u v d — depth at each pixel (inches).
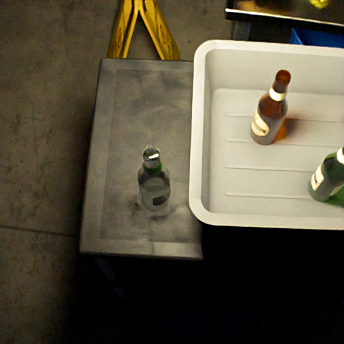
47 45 88.92
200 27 90.07
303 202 41.26
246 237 40.39
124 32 70.61
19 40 89.43
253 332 71.15
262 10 48.01
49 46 88.83
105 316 72.09
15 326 71.47
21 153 81.35
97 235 40.52
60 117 83.65
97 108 44.62
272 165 42.44
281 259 39.73
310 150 42.93
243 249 40.05
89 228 40.73
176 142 43.39
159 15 74.78
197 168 37.03
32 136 82.43
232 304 66.90
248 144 43.14
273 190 41.65
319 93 44.70
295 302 66.89
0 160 80.93
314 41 72.91
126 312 72.31
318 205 41.16
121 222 40.88
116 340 70.85
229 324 71.61
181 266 54.19
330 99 44.73
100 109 44.59
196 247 40.14
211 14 91.14
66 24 90.56
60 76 86.52
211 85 44.07
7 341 70.66
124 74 45.85
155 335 71.11
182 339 70.89
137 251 40.04
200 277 53.77
